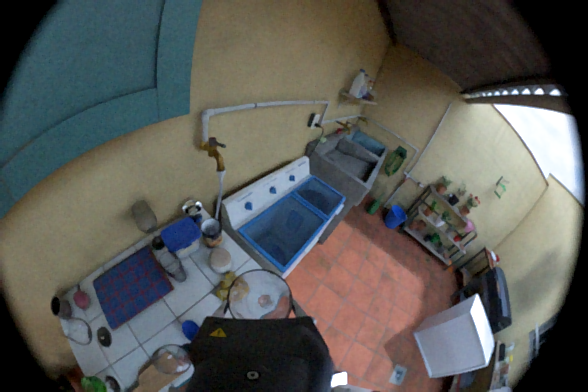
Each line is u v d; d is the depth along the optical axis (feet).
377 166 5.137
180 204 2.193
